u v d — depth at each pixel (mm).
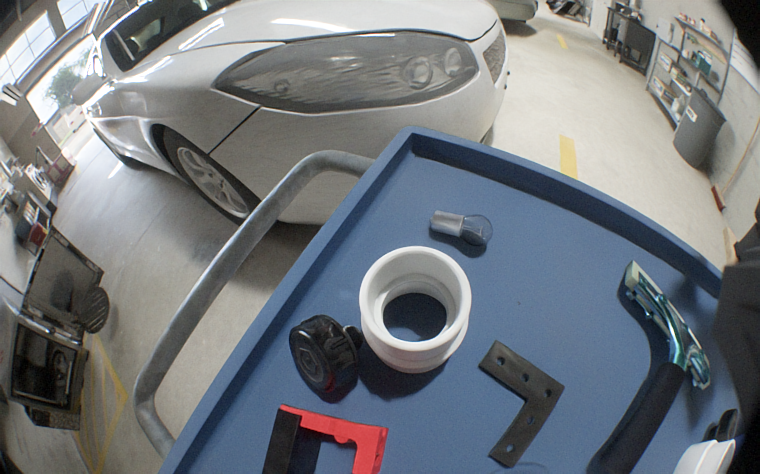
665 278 135
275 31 526
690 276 123
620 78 1930
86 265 1091
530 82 1801
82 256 1037
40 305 649
